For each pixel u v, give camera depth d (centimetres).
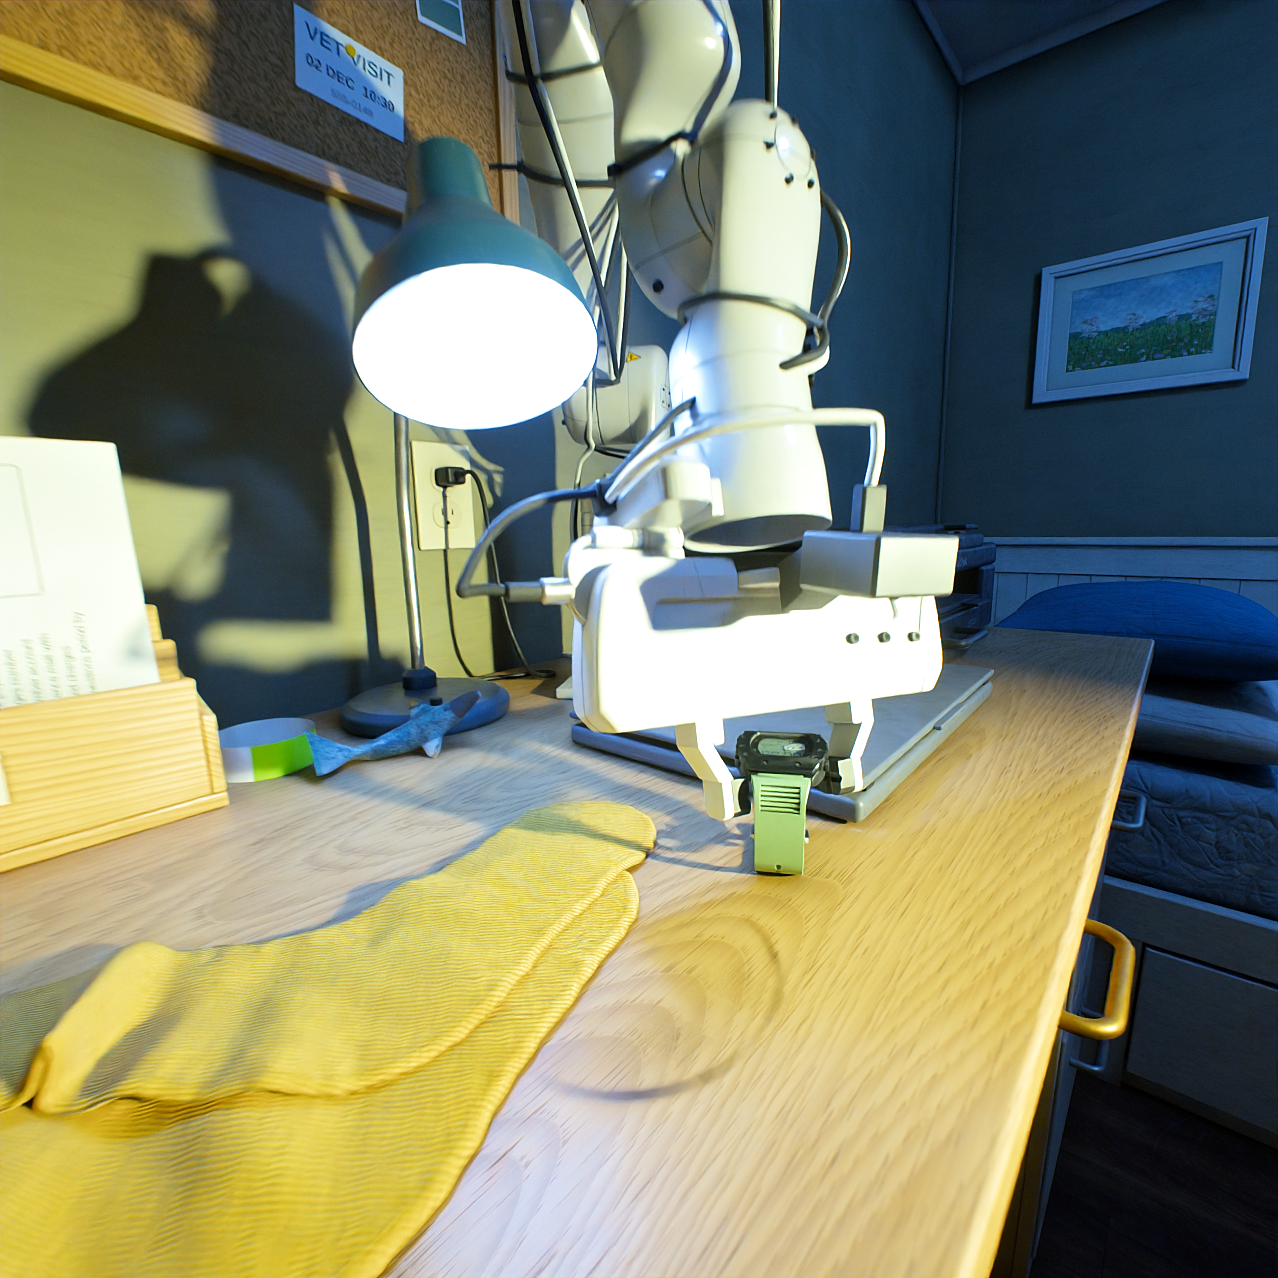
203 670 53.5
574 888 28.3
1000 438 186.6
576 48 39.8
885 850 32.4
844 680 30.9
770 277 29.1
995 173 176.9
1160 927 93.3
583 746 49.0
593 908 27.4
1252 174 143.9
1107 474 171.1
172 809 37.1
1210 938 89.5
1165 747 96.6
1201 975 90.6
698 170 29.1
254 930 26.9
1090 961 90.1
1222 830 89.2
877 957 24.4
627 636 26.3
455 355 37.4
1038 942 25.0
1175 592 108.1
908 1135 17.2
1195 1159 88.2
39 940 26.3
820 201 32.6
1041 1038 20.5
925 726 43.2
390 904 27.3
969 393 190.1
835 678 30.6
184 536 51.5
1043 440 179.6
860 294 143.0
